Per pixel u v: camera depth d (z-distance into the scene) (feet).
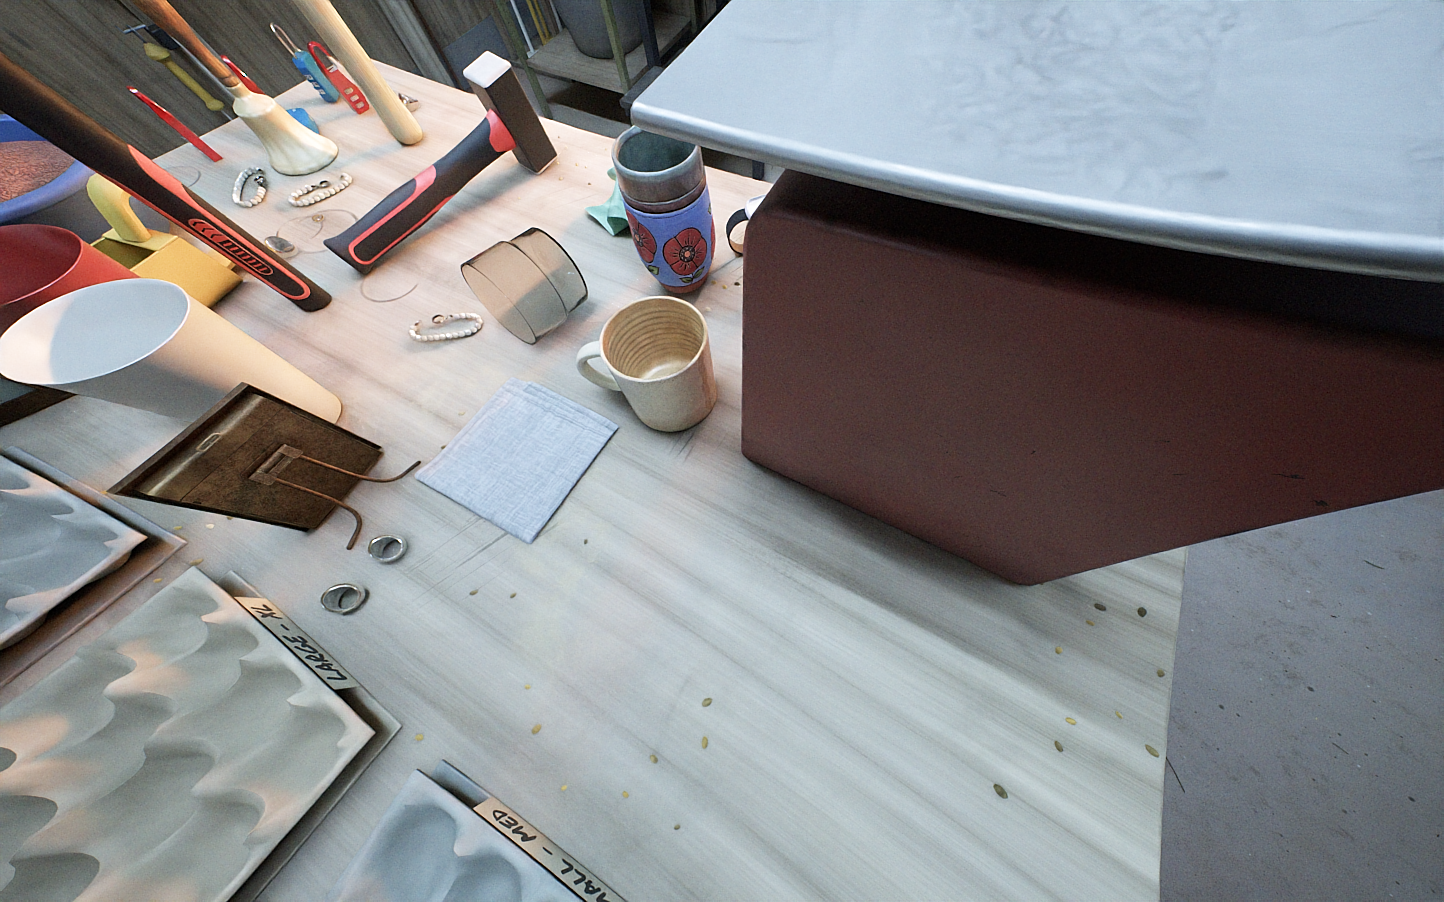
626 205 1.187
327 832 0.901
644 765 0.893
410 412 1.343
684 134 0.357
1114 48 0.330
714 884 0.810
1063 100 0.313
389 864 0.834
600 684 0.965
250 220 1.807
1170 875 2.796
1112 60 0.325
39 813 0.943
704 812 0.853
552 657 0.998
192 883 0.865
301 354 1.480
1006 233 0.413
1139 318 0.382
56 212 1.512
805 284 0.530
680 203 1.140
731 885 0.808
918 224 0.429
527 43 8.252
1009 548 0.851
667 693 0.945
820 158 0.320
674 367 1.313
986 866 0.795
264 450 1.031
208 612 1.094
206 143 2.048
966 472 0.701
